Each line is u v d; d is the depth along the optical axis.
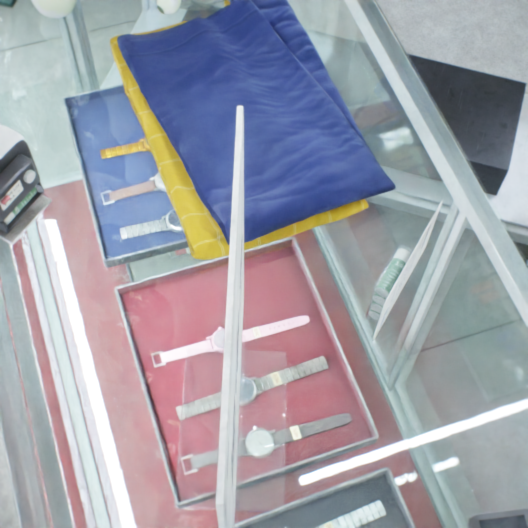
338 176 0.825
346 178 0.826
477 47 2.301
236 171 0.529
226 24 0.956
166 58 0.931
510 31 2.335
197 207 0.840
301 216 0.810
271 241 0.827
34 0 0.959
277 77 0.919
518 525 0.690
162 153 0.873
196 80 0.916
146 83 0.909
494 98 1.880
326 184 0.818
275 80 0.917
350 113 0.898
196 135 0.879
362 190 0.828
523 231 1.834
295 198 0.809
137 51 0.925
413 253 0.738
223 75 0.912
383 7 2.371
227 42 0.944
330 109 0.878
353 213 0.844
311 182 0.817
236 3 0.951
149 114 0.901
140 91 0.915
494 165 1.785
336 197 0.818
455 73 1.915
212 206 0.832
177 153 0.869
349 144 0.855
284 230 0.824
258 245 0.824
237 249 0.517
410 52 2.286
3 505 1.648
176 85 0.914
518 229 1.837
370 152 0.858
